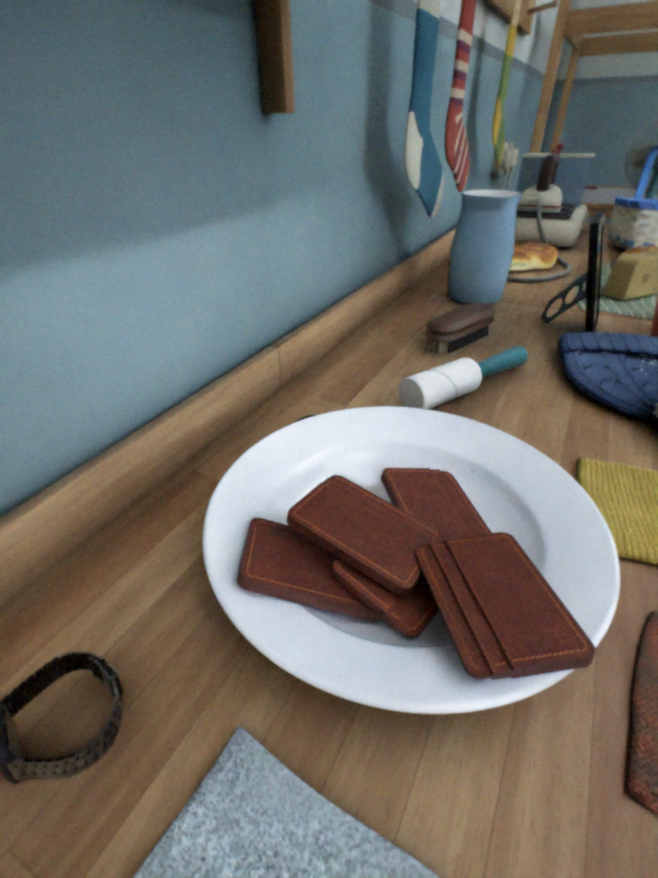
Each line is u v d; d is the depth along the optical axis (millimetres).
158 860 214
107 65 322
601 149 2162
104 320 373
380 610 290
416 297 916
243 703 277
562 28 1430
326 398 583
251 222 501
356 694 233
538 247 1059
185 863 213
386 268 883
